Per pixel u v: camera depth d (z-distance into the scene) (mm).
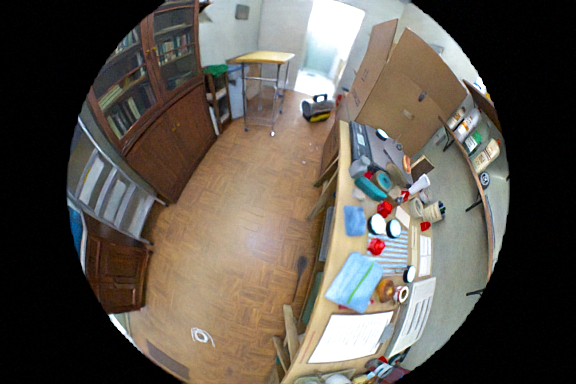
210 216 1045
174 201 992
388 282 301
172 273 725
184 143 938
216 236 979
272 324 700
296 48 1546
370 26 769
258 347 552
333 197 1011
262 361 458
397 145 595
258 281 872
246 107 1839
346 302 266
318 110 1651
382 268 339
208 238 956
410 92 421
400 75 376
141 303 391
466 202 255
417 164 500
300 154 1511
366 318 254
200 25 446
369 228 402
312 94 2392
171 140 776
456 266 200
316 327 246
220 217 1059
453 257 246
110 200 402
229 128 1565
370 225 398
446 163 436
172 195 952
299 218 1167
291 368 148
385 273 338
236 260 922
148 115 462
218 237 979
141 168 545
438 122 438
